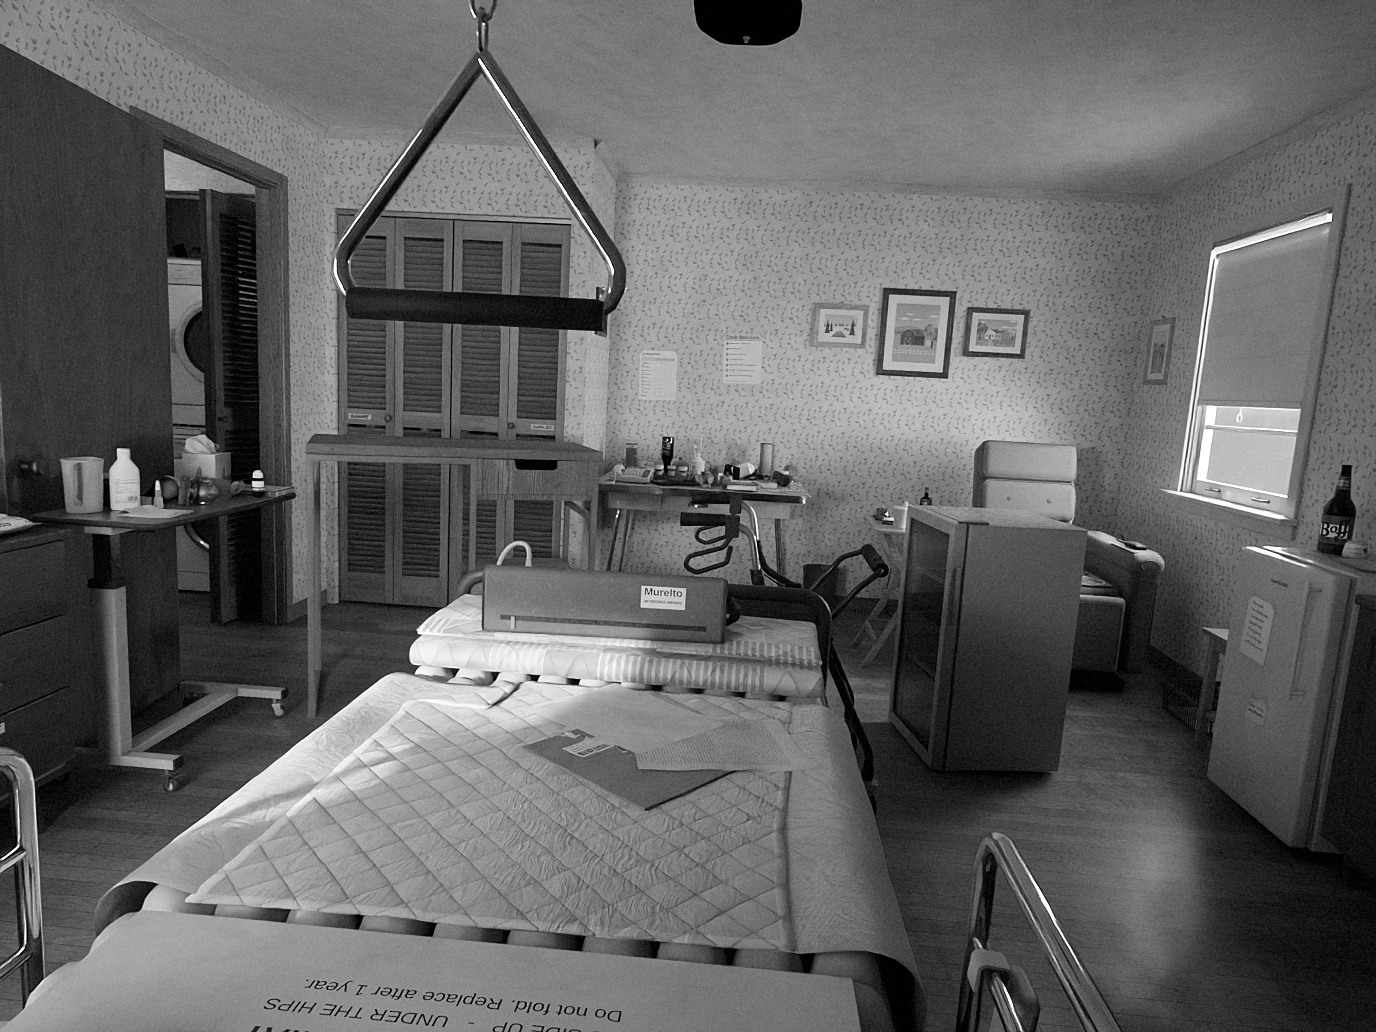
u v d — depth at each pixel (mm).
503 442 3631
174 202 5243
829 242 5007
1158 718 3723
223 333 4126
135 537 3085
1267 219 3758
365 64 3456
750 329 5109
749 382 5152
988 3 2627
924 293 4998
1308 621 2550
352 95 3860
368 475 4727
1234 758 2876
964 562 2954
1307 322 3476
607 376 5193
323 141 4440
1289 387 3561
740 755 1451
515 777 1334
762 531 5277
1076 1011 608
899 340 5051
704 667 1775
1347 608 2473
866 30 2869
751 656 1804
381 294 761
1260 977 2039
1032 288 4964
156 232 3134
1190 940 2166
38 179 2502
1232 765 2885
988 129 3837
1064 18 2700
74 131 2653
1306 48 2821
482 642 1845
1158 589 4551
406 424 4656
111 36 2979
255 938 930
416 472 4702
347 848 1112
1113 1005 1914
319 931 947
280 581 4336
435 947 932
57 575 2280
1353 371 3183
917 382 5085
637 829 1201
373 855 1100
